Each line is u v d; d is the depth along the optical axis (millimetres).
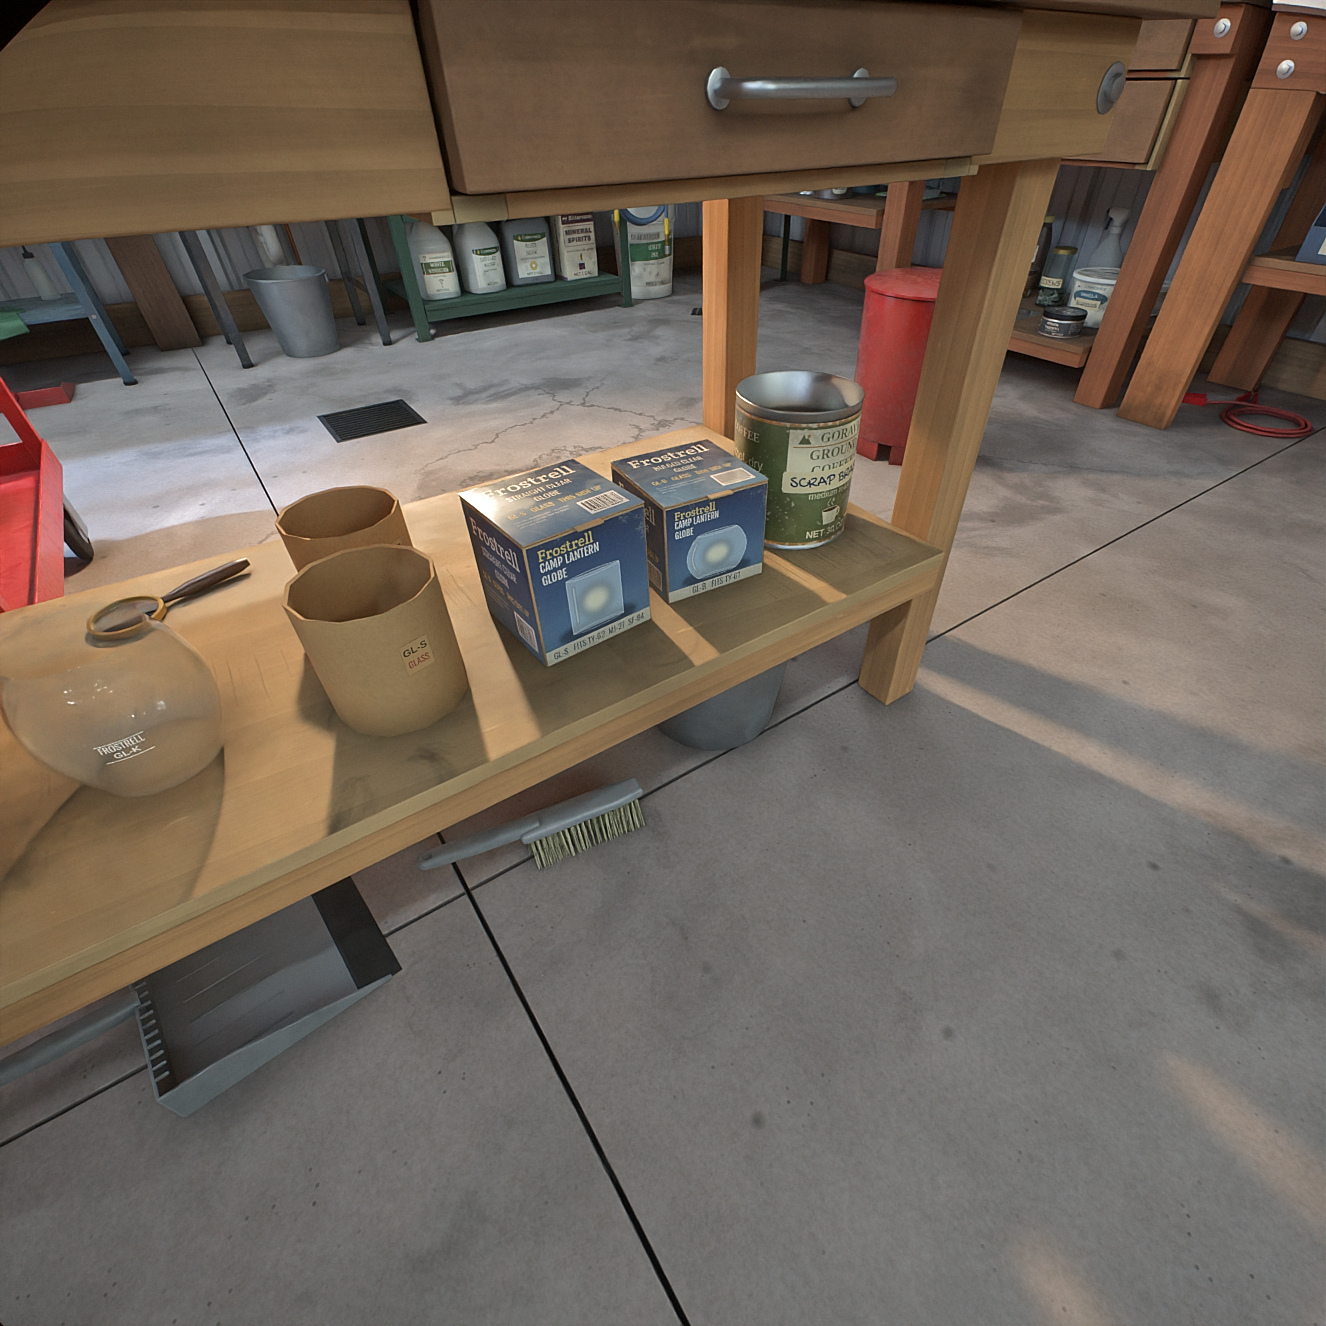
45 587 949
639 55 345
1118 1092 659
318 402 2128
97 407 2094
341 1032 703
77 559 1417
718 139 390
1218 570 1366
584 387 2221
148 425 1983
